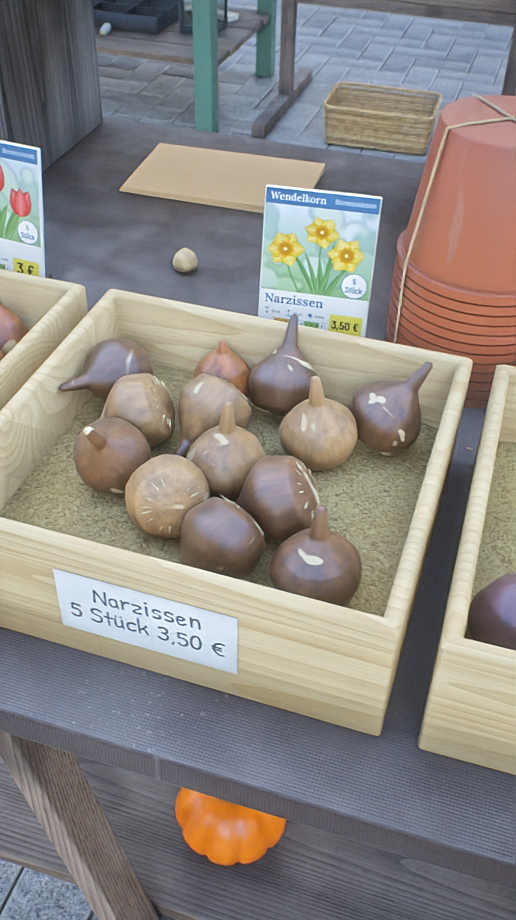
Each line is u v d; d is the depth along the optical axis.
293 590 0.464
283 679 0.467
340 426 0.550
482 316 0.635
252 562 0.481
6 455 0.537
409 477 0.574
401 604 0.430
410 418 0.562
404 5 2.919
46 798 0.692
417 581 0.498
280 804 0.453
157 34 3.115
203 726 0.475
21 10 0.877
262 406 0.591
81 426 0.605
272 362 0.587
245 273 0.829
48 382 0.568
